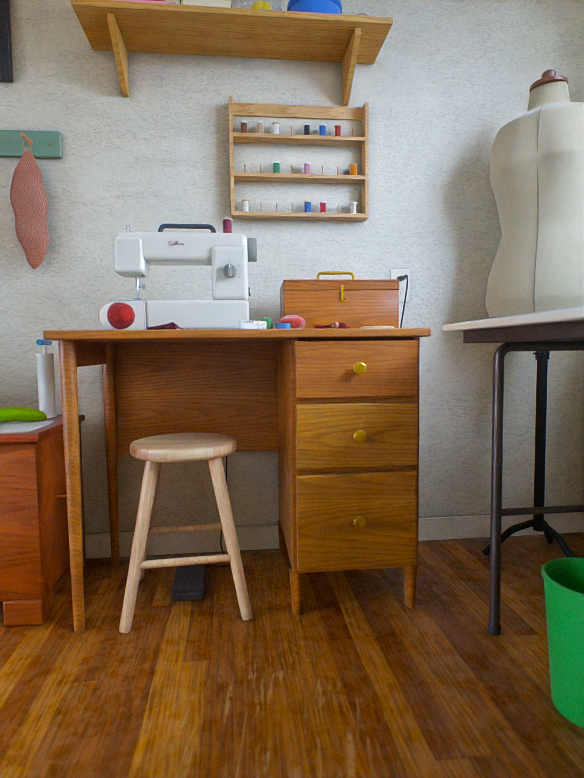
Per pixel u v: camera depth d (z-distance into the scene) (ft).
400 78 5.790
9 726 3.173
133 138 5.521
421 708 3.292
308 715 3.240
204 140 5.603
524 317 3.228
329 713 3.256
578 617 3.033
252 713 3.263
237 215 5.549
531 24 5.913
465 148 5.927
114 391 5.437
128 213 5.568
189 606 4.643
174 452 4.254
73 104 5.432
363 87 5.752
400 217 5.899
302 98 5.687
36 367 5.573
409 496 4.398
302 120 5.703
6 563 4.277
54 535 4.629
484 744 2.987
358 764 2.853
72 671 3.714
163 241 4.602
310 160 5.743
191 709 3.306
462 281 6.032
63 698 3.428
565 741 3.003
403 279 5.847
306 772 2.803
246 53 5.509
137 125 5.517
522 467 6.276
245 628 4.264
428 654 3.873
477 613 4.464
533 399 6.231
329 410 4.269
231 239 4.666
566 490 6.361
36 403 5.598
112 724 3.181
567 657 3.124
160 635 4.173
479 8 5.834
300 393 4.233
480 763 2.850
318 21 4.986
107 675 3.664
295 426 4.307
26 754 2.950
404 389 4.328
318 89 5.699
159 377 5.557
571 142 4.816
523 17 5.897
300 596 4.449
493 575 4.099
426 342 6.035
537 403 5.457
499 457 4.022
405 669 3.694
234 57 5.578
